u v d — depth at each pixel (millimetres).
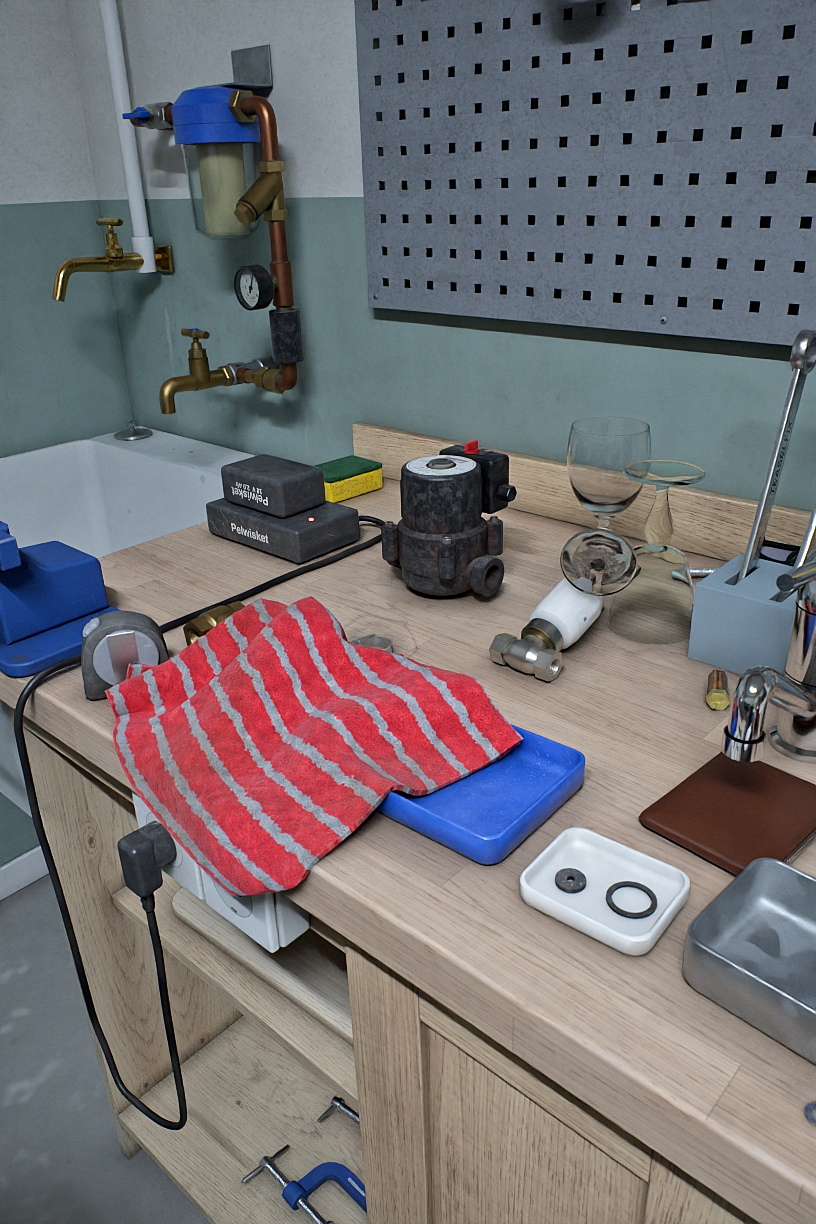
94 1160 1337
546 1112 575
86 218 1596
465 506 900
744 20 819
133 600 970
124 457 1602
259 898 677
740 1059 453
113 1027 1242
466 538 908
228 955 1078
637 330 988
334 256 1275
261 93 1262
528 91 978
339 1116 1281
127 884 747
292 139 1253
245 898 692
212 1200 1181
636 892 555
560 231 1009
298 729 700
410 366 1250
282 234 1225
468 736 682
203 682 775
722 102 854
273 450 1512
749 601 762
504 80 992
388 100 1101
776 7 799
